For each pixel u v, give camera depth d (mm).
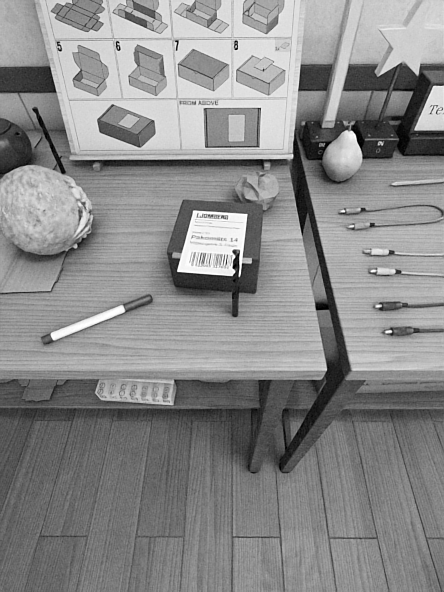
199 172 655
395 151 697
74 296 470
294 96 600
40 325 441
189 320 443
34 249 462
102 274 494
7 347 421
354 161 580
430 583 954
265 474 1127
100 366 404
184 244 424
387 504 1072
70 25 548
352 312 449
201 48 563
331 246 526
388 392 1135
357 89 696
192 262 405
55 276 489
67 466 1147
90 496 1092
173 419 1241
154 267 502
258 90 595
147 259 512
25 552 1004
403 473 1126
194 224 448
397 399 1120
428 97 608
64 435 1209
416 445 1179
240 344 421
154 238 541
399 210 579
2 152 599
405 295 466
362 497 1084
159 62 574
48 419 1245
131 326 438
